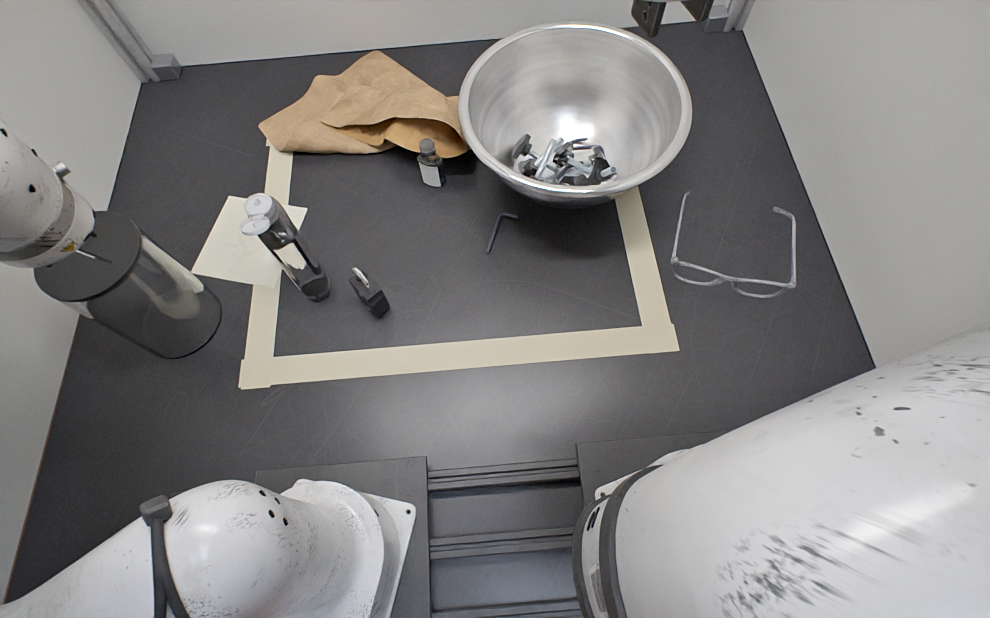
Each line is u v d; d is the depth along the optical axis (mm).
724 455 115
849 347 620
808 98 689
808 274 660
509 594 528
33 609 263
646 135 692
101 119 745
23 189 327
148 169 769
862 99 593
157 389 630
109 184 750
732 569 97
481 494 568
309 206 731
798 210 699
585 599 225
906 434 94
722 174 727
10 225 335
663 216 703
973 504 82
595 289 663
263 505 300
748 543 96
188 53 834
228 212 732
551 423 596
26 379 591
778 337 628
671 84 642
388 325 653
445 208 722
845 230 640
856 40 594
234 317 666
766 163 732
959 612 76
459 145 755
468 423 600
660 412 597
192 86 835
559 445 586
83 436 610
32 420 594
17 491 569
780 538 92
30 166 336
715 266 670
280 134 783
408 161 757
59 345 640
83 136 708
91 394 631
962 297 489
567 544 526
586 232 697
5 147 315
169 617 262
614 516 162
